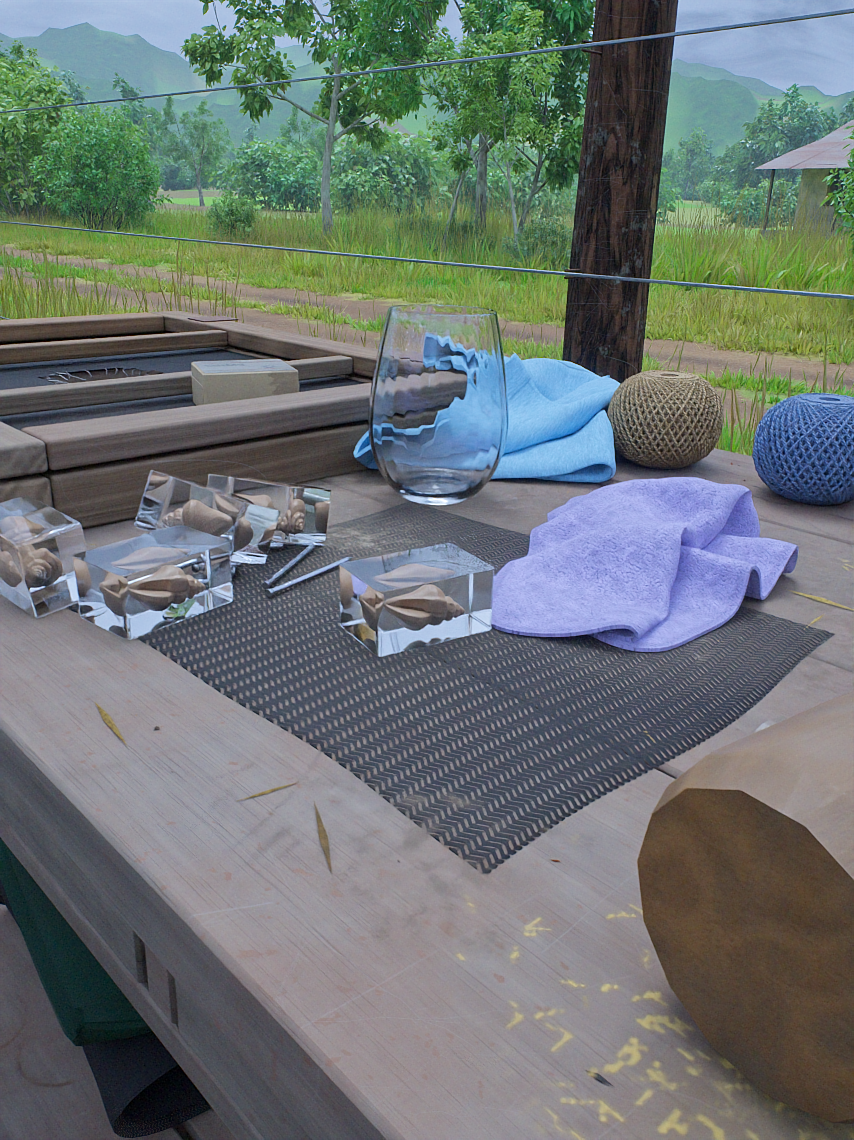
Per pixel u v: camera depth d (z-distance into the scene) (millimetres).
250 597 458
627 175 1049
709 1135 200
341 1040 220
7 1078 874
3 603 447
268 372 691
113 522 562
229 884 268
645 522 476
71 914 492
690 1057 217
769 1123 203
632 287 1094
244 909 259
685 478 511
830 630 441
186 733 343
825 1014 184
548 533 521
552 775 321
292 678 383
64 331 1002
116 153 23112
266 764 325
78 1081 872
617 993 235
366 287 11997
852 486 604
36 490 521
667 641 418
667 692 379
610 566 464
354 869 275
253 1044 241
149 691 371
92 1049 840
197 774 318
